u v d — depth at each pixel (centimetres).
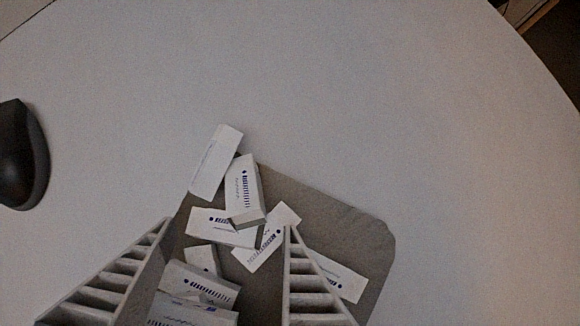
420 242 19.7
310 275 10.0
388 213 20.1
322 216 19.3
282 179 19.1
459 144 22.1
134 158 19.8
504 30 26.9
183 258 18.1
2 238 17.1
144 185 19.3
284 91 22.0
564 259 20.2
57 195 18.5
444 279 19.1
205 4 23.8
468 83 23.9
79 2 23.4
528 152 22.7
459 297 18.8
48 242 17.5
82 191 18.8
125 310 8.2
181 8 23.6
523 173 22.0
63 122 20.0
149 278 10.2
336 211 19.1
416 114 22.4
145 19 23.0
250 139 20.8
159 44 22.4
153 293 10.5
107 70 21.5
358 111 22.0
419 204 20.5
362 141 21.4
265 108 21.5
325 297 9.1
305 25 23.9
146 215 18.8
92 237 18.0
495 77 24.6
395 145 21.5
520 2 75.5
